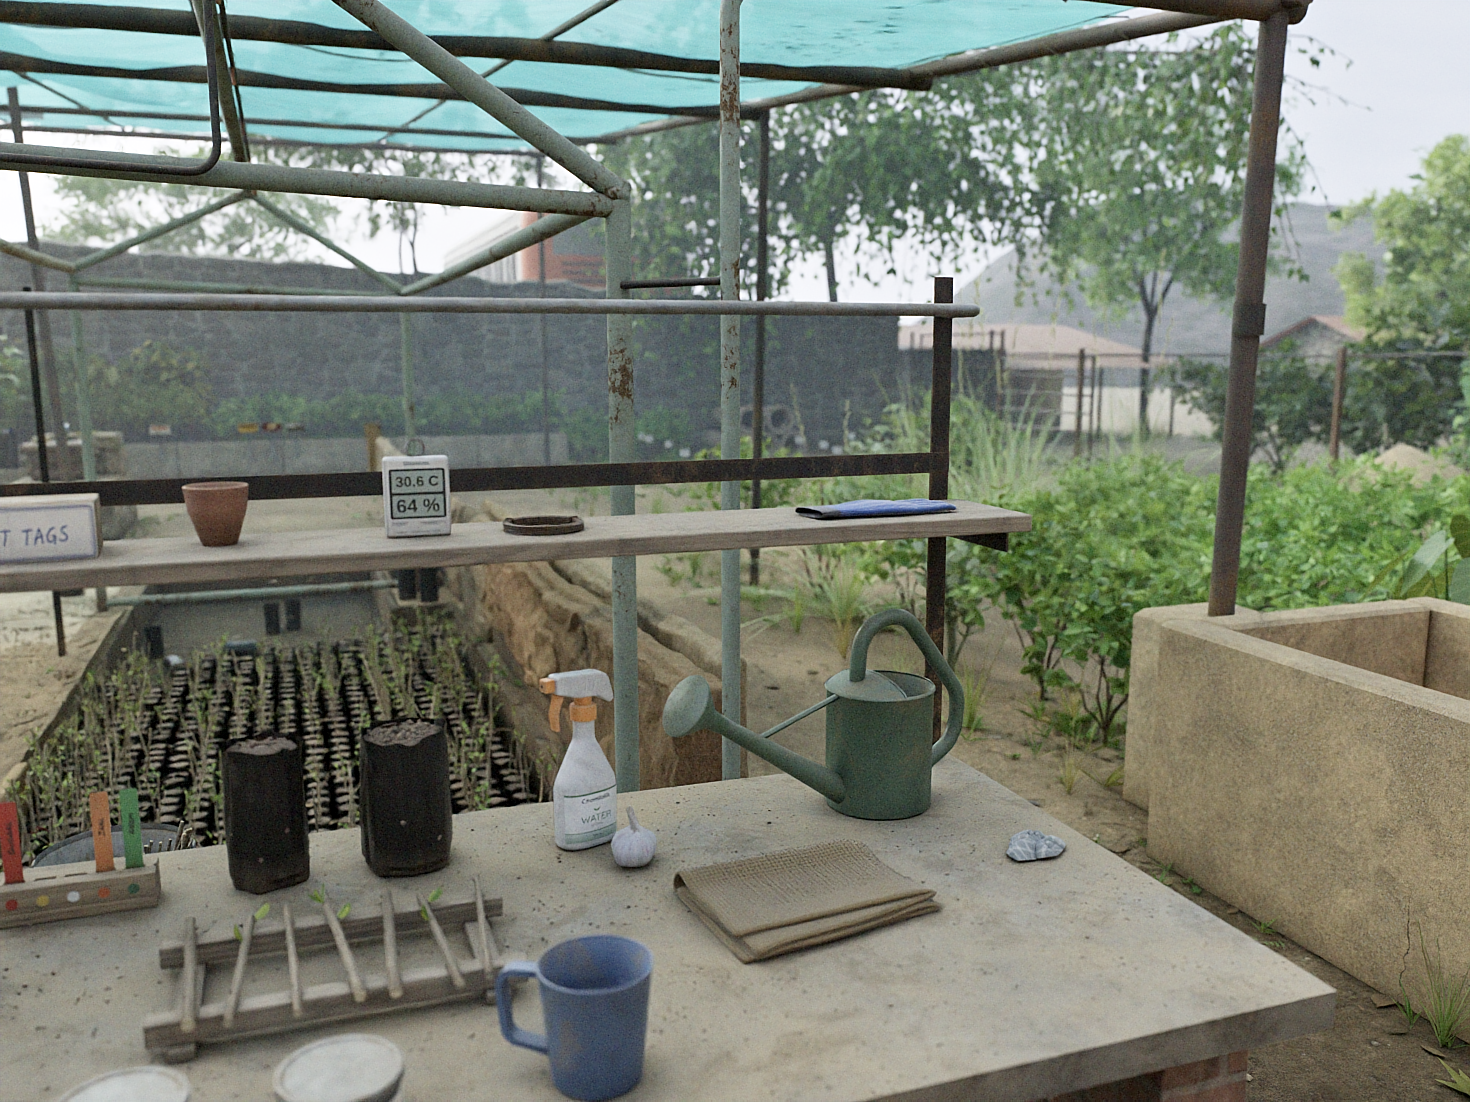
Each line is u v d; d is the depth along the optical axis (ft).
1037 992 3.900
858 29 12.999
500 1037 3.651
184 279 46.727
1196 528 23.702
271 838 4.580
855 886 4.511
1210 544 20.559
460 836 5.160
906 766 5.292
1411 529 21.083
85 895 4.415
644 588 24.173
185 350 47.165
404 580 22.862
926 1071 3.484
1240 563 19.775
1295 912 9.661
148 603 22.157
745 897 4.416
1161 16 12.301
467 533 4.826
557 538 4.694
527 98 21.333
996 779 13.391
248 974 4.023
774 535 4.934
